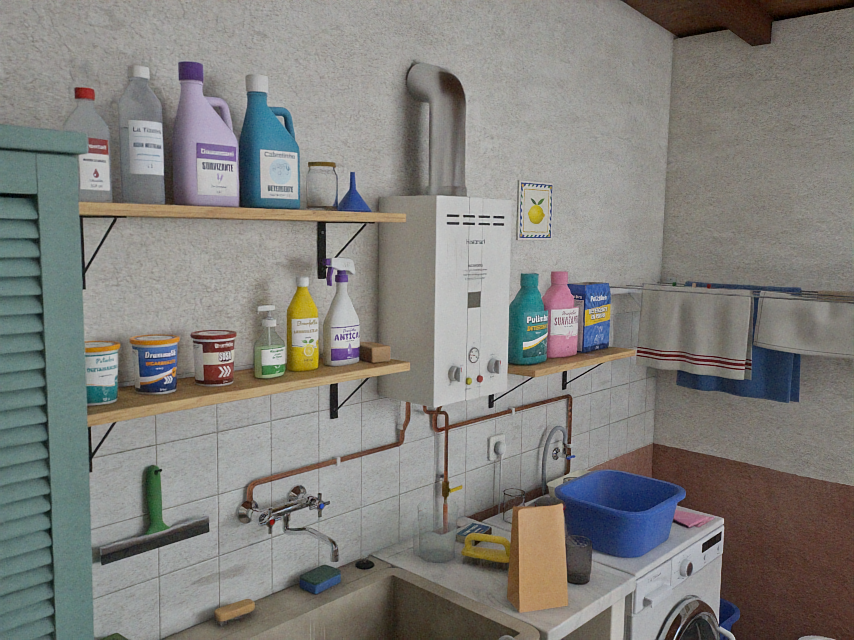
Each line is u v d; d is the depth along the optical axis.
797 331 2.656
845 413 2.941
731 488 3.262
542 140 2.675
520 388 2.711
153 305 1.688
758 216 3.101
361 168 2.086
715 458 3.298
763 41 3.008
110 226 1.447
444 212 2.015
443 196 2.007
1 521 1.079
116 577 1.684
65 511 1.138
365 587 2.032
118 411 1.442
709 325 2.854
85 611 1.174
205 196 1.583
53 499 1.124
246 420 1.889
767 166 3.064
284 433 1.977
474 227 2.108
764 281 3.104
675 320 2.938
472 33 2.363
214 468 1.836
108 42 1.570
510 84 2.519
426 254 2.028
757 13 2.907
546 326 2.491
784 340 2.674
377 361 1.974
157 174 1.519
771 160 3.053
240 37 1.786
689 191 3.287
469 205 2.086
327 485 2.098
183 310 1.741
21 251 1.065
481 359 2.182
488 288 2.177
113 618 1.688
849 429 2.936
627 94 3.058
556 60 2.692
